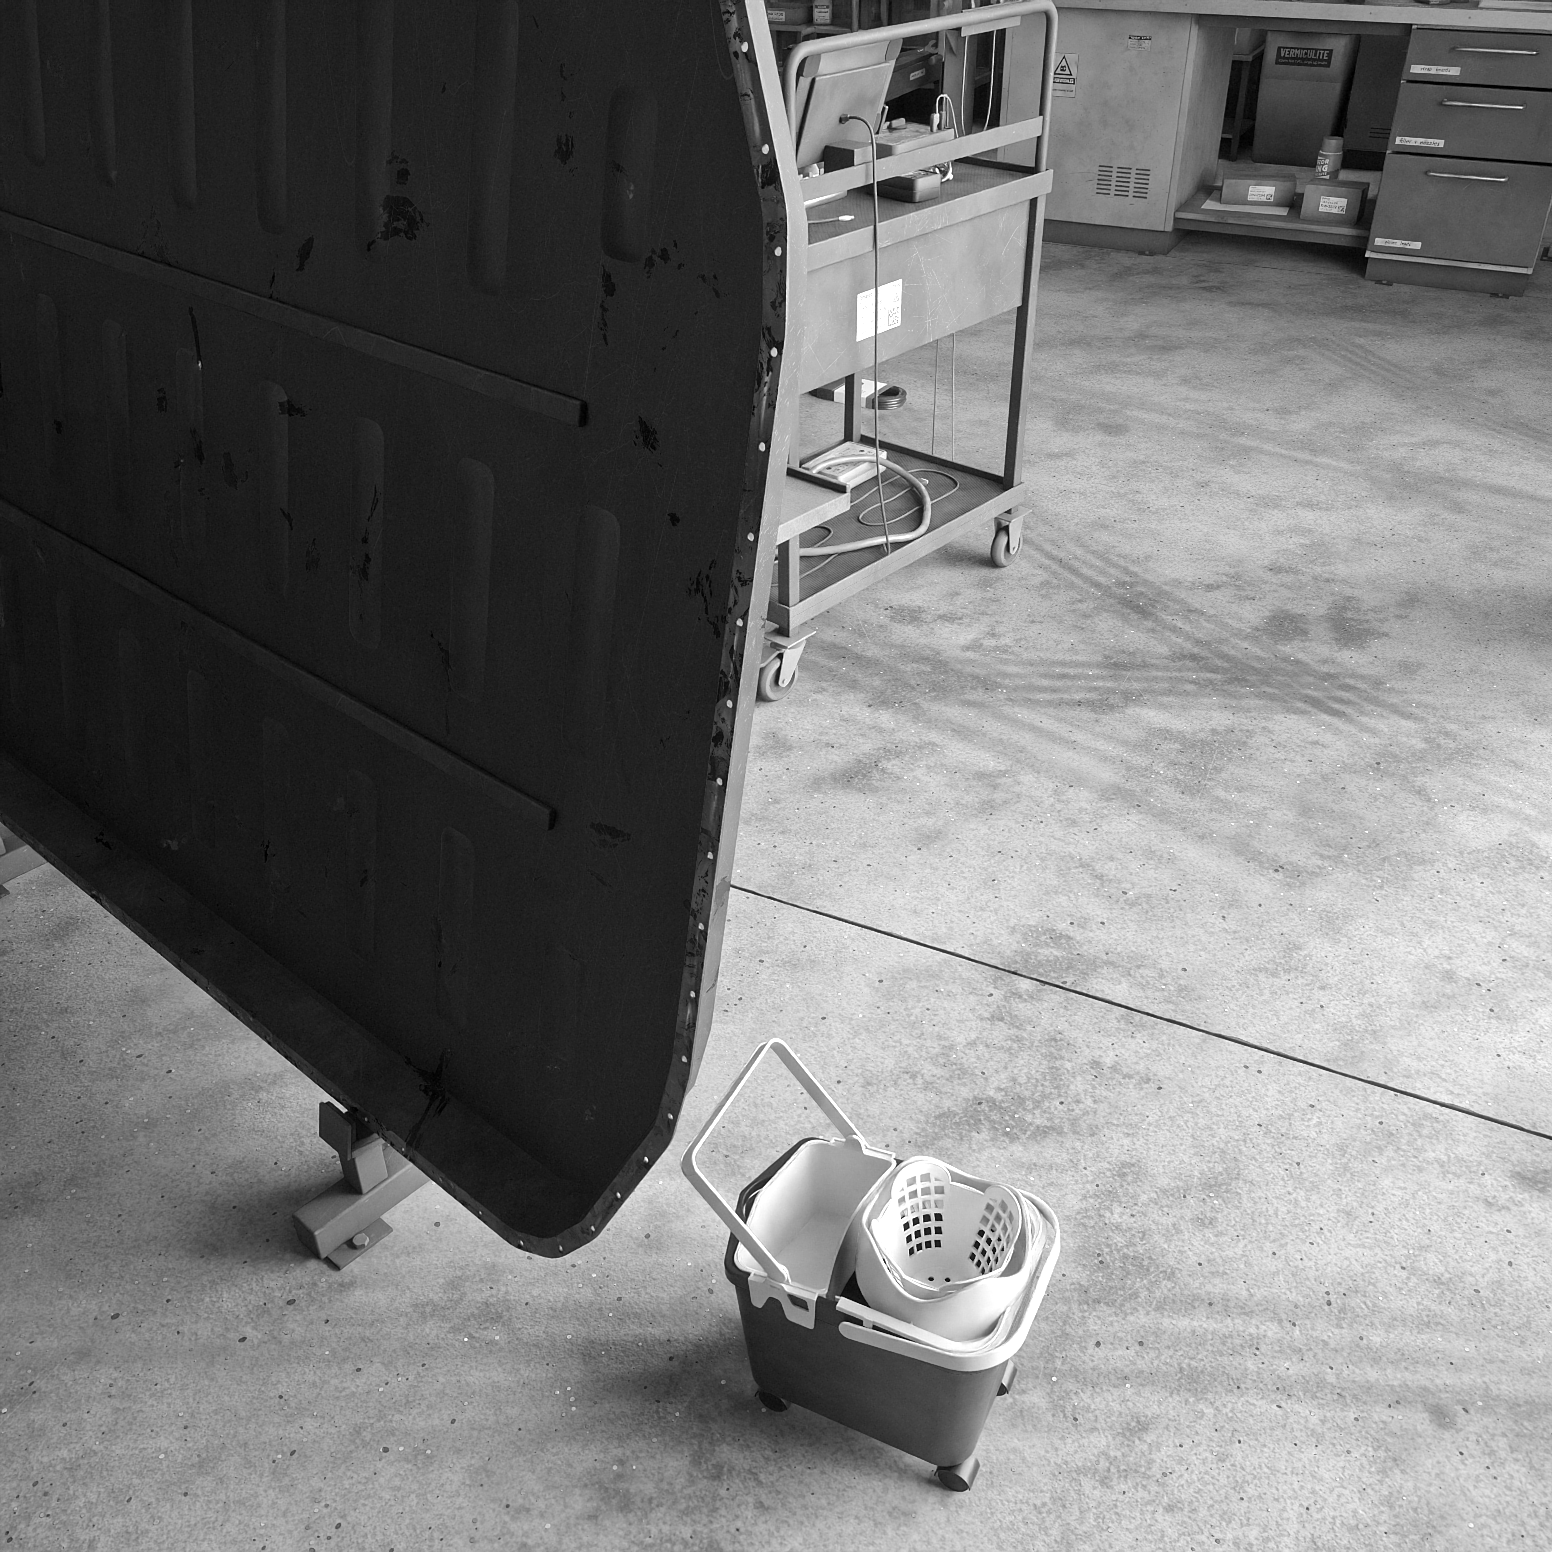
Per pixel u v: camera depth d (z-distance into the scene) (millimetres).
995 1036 2150
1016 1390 1678
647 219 1271
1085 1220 1874
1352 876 2451
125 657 2093
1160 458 3959
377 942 1841
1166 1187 1916
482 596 1537
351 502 1647
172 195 1736
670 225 1257
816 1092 1616
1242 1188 1914
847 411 3533
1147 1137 1987
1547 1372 1689
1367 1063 2096
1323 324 4902
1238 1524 1546
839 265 2608
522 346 1412
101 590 2103
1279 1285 1790
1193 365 4578
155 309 1830
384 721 1698
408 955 1801
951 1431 1508
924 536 3090
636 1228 1872
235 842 2020
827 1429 1641
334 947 1913
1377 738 2800
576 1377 1698
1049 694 2948
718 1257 1834
